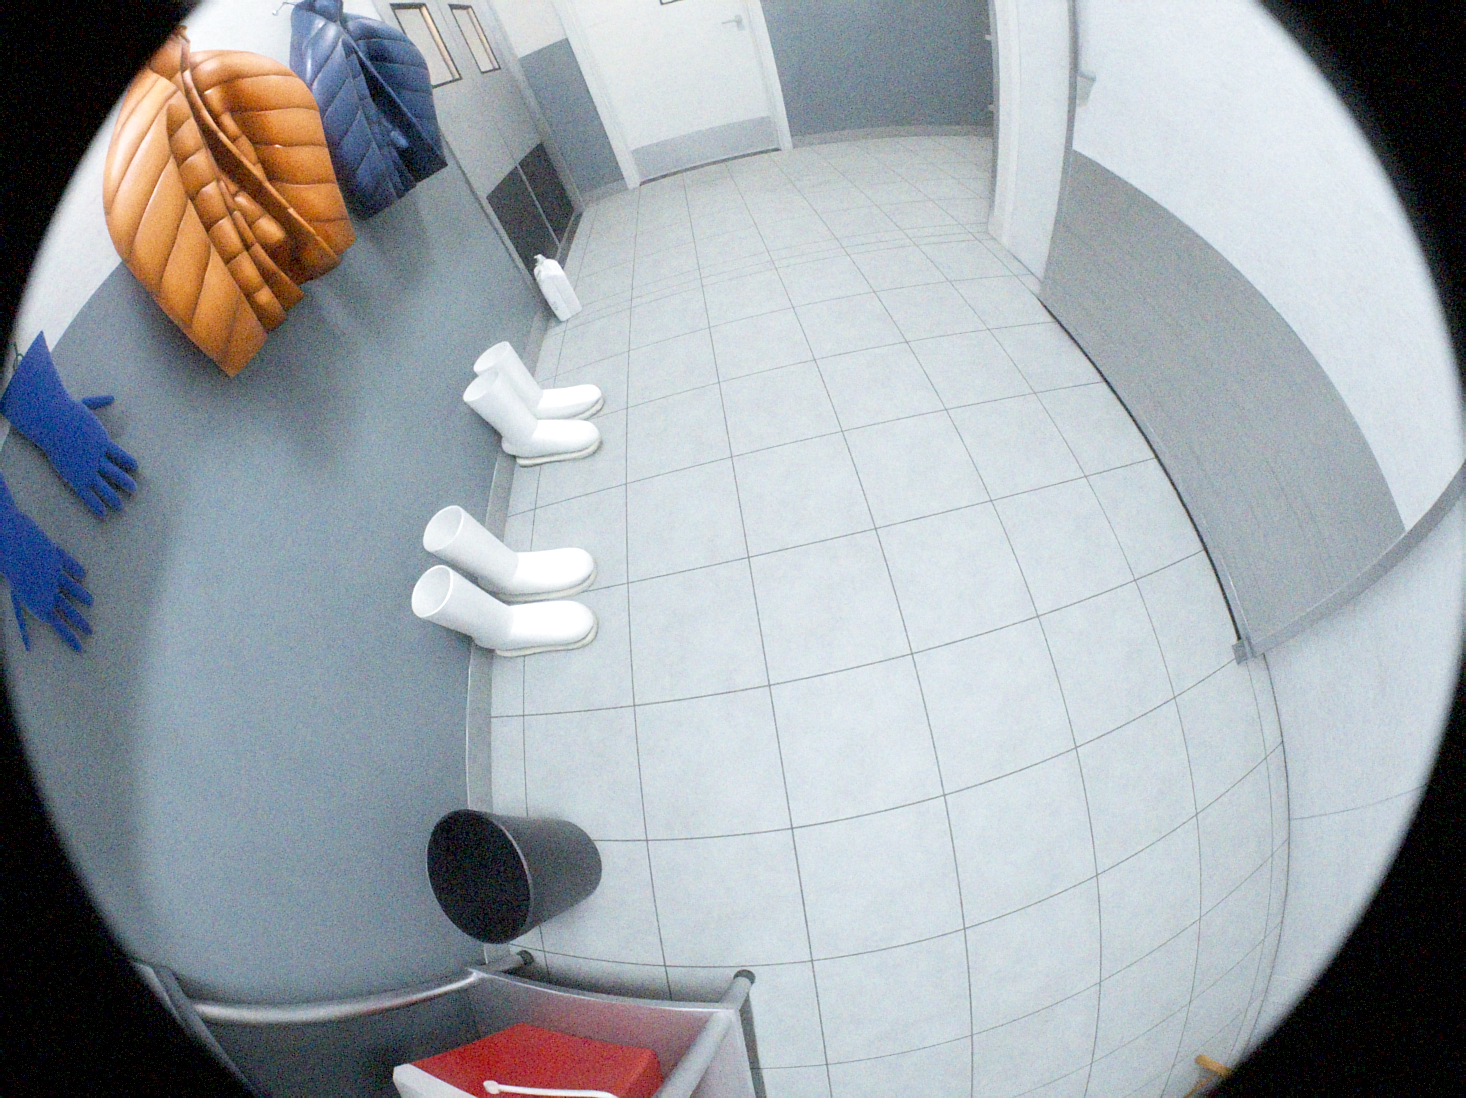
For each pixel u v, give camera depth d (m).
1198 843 0.461
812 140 2.428
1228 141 0.259
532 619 0.998
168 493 0.310
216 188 0.224
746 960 0.636
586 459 1.351
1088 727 0.702
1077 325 1.116
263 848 0.308
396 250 0.888
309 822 0.422
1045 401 1.096
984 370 1.193
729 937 0.669
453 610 0.814
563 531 1.237
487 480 1.254
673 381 1.433
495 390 1.116
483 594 0.907
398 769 0.670
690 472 1.235
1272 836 0.339
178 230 0.178
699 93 2.132
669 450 1.290
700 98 2.165
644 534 1.171
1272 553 0.513
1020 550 0.926
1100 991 0.367
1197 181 0.414
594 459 1.343
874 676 0.880
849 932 0.631
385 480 0.841
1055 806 0.648
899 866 0.680
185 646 0.307
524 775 0.921
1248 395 0.522
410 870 0.578
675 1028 0.443
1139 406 0.939
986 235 1.554
